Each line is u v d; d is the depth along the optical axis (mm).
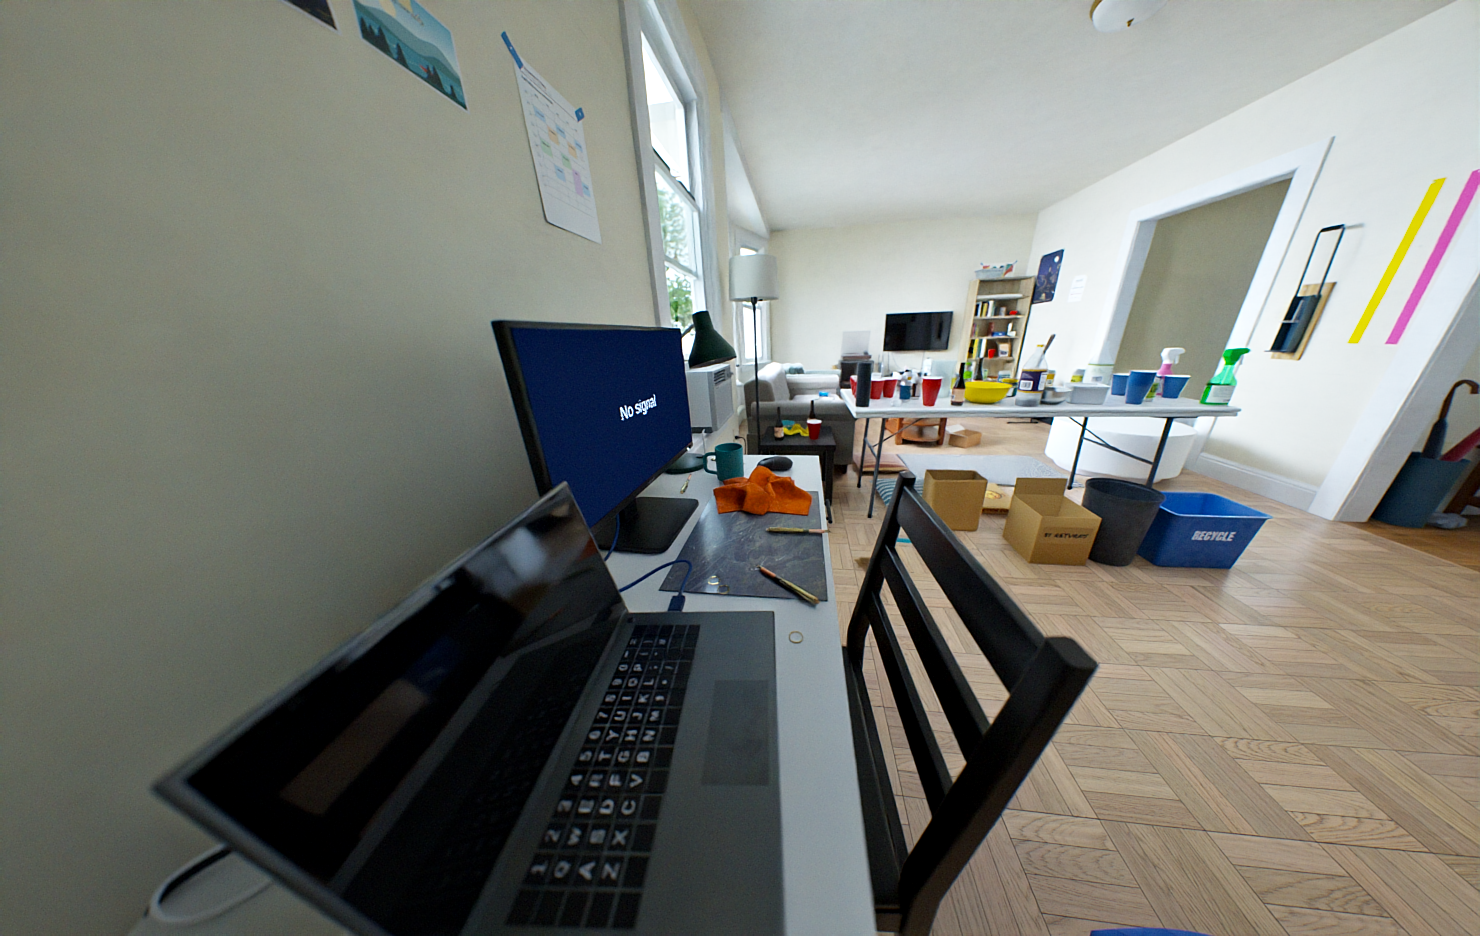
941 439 3529
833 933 232
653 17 1234
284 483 348
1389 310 1798
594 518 538
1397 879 700
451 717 245
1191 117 2528
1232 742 956
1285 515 2063
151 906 233
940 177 3455
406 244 455
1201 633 1300
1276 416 2253
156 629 273
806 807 296
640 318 1133
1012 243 4750
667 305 1306
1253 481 2357
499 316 603
